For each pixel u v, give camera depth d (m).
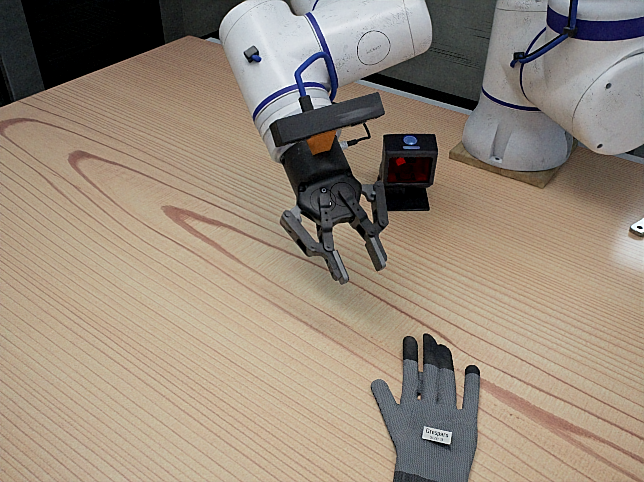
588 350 0.821
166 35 2.449
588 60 0.878
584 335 0.843
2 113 1.346
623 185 1.143
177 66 1.562
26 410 0.737
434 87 3.162
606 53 0.863
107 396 0.754
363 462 0.687
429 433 0.694
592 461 0.691
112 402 0.747
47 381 0.771
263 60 0.772
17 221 1.035
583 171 1.181
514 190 1.126
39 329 0.841
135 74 1.520
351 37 0.776
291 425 0.724
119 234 1.010
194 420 0.728
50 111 1.356
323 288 0.912
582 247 0.996
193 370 0.787
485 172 1.175
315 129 0.684
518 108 1.099
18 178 1.140
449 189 1.127
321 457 0.691
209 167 1.178
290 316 0.865
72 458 0.687
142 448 0.698
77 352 0.809
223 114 1.355
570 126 0.934
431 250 0.986
